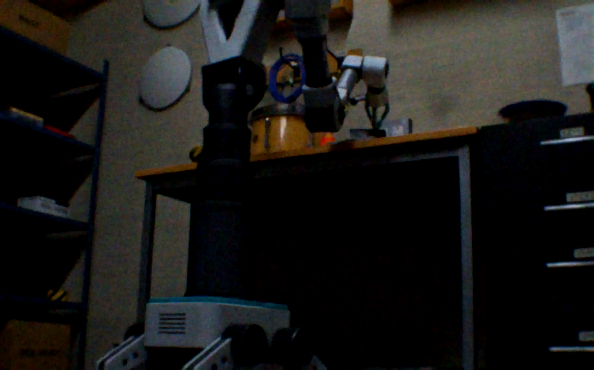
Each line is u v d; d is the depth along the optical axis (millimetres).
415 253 2559
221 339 1487
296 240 2820
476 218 2473
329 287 2703
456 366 2394
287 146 2344
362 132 2316
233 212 1663
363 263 2654
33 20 3187
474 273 1860
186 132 3229
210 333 1503
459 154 1935
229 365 1460
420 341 2478
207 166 1705
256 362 1483
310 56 1844
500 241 1798
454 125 2588
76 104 3656
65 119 3675
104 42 3652
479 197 2483
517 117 1937
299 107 2373
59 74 3450
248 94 1759
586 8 2422
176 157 3227
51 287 3463
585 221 1700
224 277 1623
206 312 1512
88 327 3282
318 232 2778
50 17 3282
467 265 1858
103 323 3239
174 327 1552
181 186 2415
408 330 2509
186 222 3118
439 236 2527
